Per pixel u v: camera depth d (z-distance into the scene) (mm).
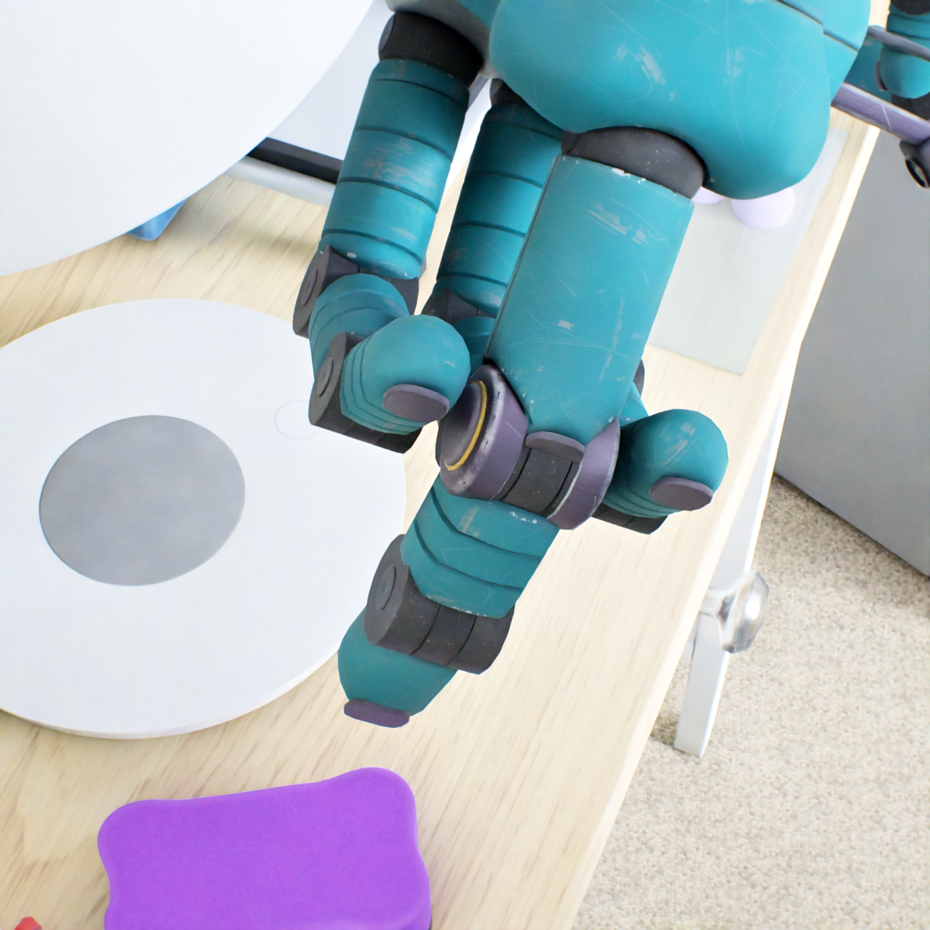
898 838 1423
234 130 407
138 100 393
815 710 1495
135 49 387
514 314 452
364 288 500
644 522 495
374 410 451
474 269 524
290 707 618
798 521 1609
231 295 729
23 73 381
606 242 443
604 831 596
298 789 567
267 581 628
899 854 1415
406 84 519
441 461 469
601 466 453
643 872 1410
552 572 650
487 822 592
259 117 409
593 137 445
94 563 633
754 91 435
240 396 676
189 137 403
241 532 640
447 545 462
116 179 402
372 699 504
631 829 1432
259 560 633
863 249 1357
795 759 1468
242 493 650
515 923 570
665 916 1387
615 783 600
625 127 442
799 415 1543
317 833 558
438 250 743
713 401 696
